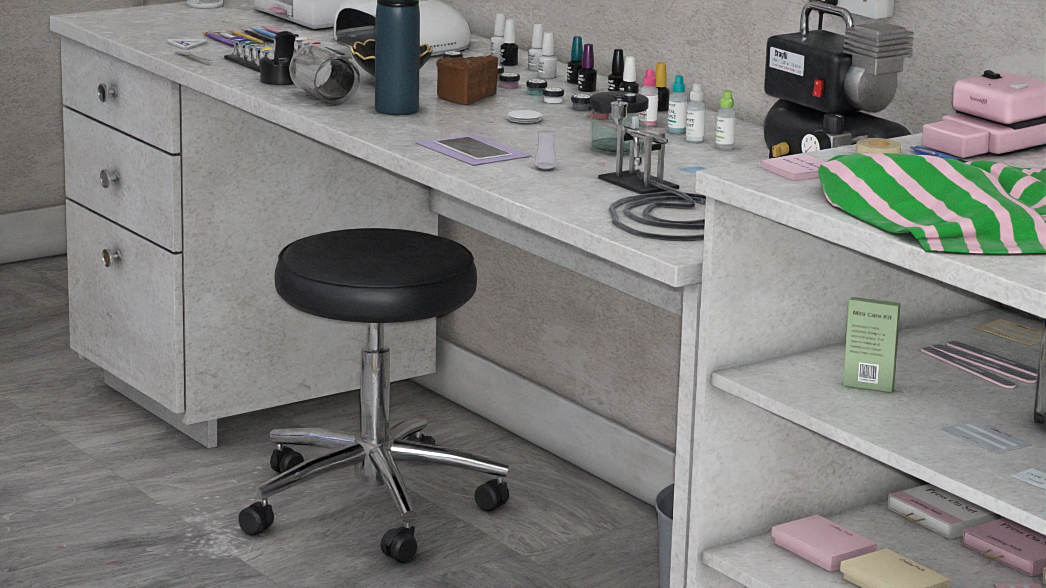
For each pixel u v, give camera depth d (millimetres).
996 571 3425
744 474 3476
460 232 4948
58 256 5916
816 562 3429
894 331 3302
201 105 4551
